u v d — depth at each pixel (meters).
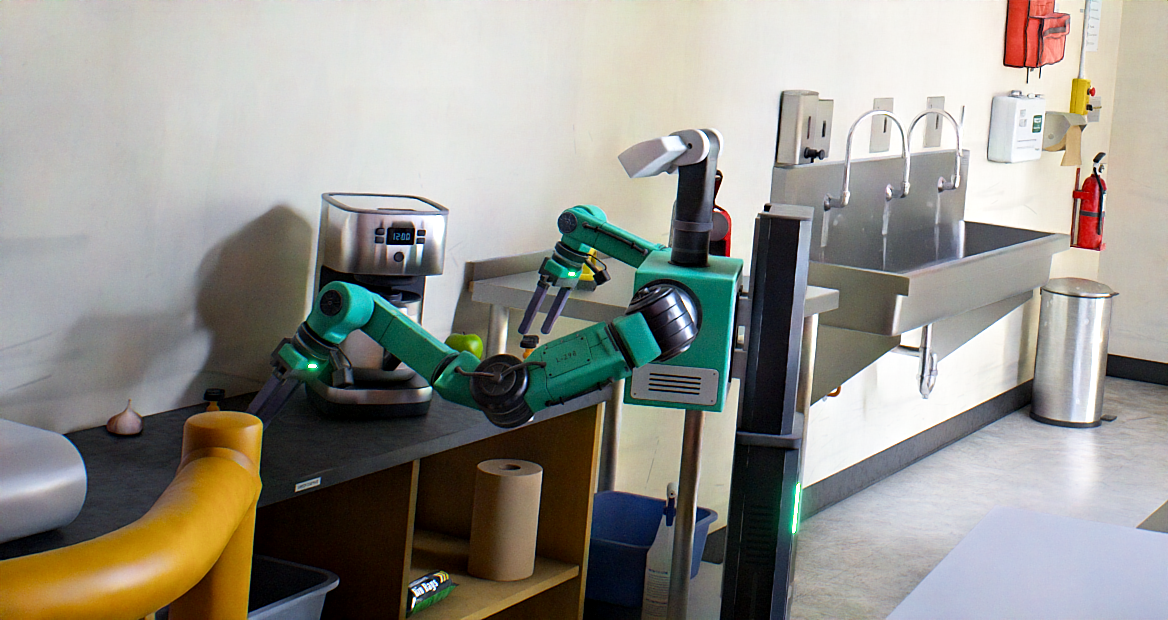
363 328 2.952
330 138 3.560
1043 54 7.164
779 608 3.029
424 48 3.807
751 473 3.015
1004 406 7.531
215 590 1.971
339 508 3.221
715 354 2.986
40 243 2.934
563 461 3.744
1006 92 7.232
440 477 3.849
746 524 3.015
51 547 2.443
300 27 3.455
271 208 3.423
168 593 1.690
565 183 4.347
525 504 3.597
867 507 5.988
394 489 3.181
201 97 3.234
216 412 2.029
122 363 3.116
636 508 4.407
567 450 3.742
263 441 3.067
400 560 3.171
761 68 5.245
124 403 3.127
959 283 5.700
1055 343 7.463
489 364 2.856
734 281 2.991
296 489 2.872
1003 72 7.179
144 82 3.109
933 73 6.489
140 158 3.115
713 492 5.192
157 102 3.140
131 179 3.100
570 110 4.340
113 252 3.077
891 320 5.261
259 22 3.352
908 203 6.247
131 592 1.638
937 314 5.556
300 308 3.521
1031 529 1.507
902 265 6.225
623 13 4.524
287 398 2.946
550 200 4.294
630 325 2.856
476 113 3.995
